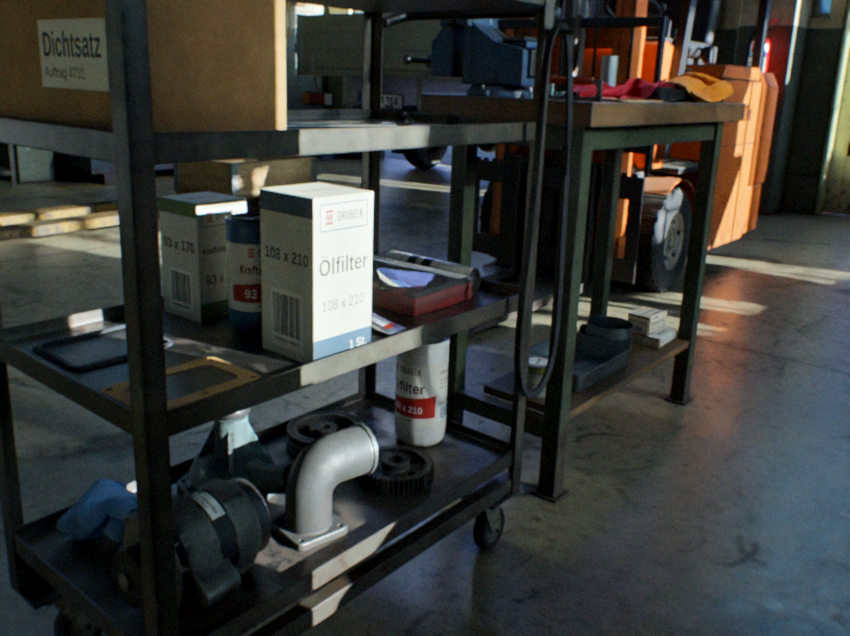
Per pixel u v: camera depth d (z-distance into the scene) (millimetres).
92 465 1928
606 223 2508
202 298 1282
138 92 802
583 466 2020
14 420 2154
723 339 3099
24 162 6424
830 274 4297
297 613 1164
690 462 2065
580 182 1662
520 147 3889
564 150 1447
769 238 5292
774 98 4501
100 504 1217
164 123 868
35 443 2028
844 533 1758
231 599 1122
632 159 3588
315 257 1076
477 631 1399
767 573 1600
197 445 2052
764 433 2258
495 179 3888
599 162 3537
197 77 890
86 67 874
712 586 1552
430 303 1396
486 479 1505
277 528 1282
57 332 1221
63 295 3344
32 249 4153
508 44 1751
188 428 934
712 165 2261
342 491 1426
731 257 4638
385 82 7329
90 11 849
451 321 1316
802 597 1528
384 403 1816
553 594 1508
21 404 2257
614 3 4764
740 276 4169
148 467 897
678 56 3486
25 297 3294
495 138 1316
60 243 4318
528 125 1387
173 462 1958
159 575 937
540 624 1423
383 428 1689
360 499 1401
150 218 839
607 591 1523
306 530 1262
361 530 1306
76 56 883
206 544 1066
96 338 1201
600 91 1626
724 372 2735
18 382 2412
